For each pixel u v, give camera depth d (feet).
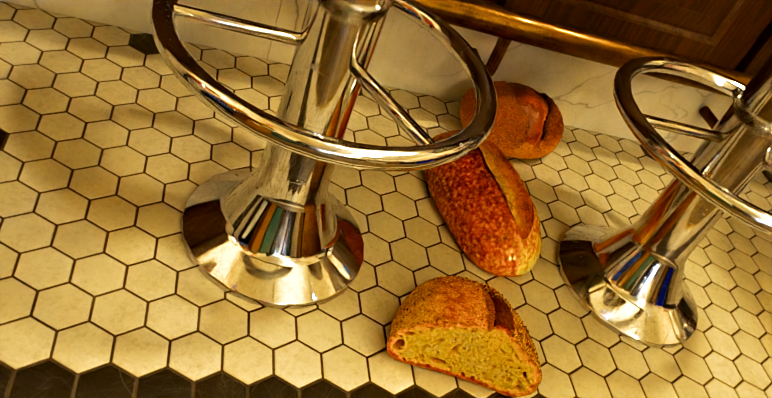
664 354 3.108
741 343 3.355
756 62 4.168
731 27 3.968
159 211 2.709
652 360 3.052
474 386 2.612
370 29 2.124
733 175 2.791
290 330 2.511
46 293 2.288
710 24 3.952
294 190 2.499
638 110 2.635
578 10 3.755
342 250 2.787
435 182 3.304
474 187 3.166
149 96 3.190
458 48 2.541
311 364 2.437
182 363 2.271
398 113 2.088
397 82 3.953
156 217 2.682
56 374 2.103
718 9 3.886
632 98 2.696
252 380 2.312
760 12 3.925
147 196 2.744
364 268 2.863
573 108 4.260
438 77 3.968
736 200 2.387
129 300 2.375
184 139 3.060
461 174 3.226
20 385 2.042
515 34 3.423
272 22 3.592
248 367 2.343
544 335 2.936
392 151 1.902
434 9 3.267
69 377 2.110
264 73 3.641
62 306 2.273
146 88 3.229
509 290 3.066
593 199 3.840
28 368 2.087
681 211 2.958
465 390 2.585
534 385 2.574
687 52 4.048
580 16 3.782
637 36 3.923
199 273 2.557
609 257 3.216
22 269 2.321
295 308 2.587
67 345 2.181
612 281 3.176
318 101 2.264
